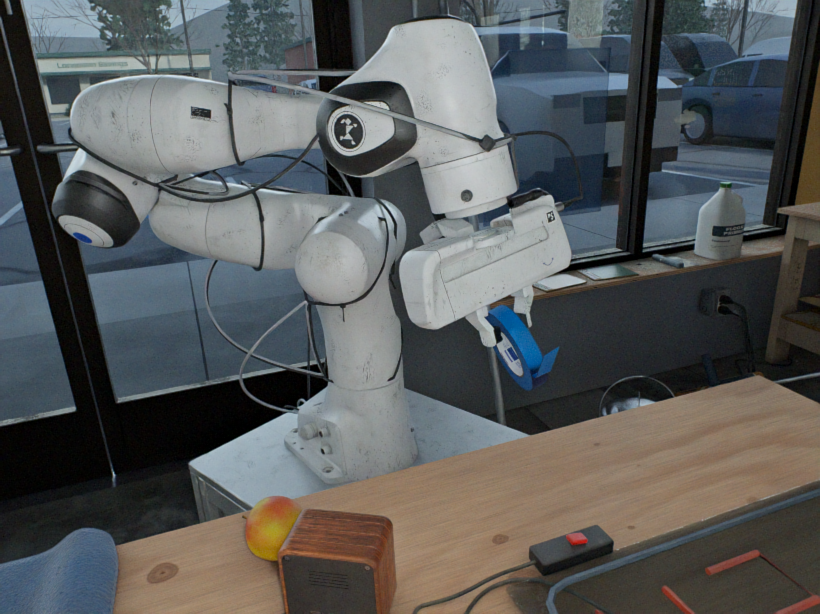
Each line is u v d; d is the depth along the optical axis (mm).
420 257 579
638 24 2292
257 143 720
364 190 1991
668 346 2567
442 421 1044
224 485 903
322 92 525
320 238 732
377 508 682
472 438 991
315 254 729
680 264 2389
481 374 2262
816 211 2366
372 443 888
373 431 884
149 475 2057
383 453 895
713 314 2521
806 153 2760
